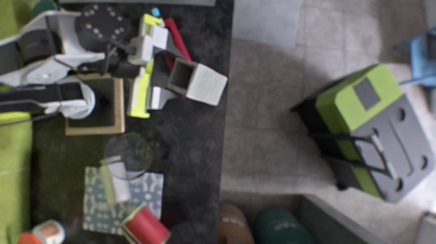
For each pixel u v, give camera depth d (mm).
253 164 1456
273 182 1451
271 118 1469
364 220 1440
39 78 290
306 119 1376
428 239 1295
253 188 1449
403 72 1487
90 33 263
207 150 643
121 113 636
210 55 655
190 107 648
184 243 631
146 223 559
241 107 1472
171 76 448
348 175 1237
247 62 1486
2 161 529
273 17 1498
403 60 1491
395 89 996
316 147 1461
